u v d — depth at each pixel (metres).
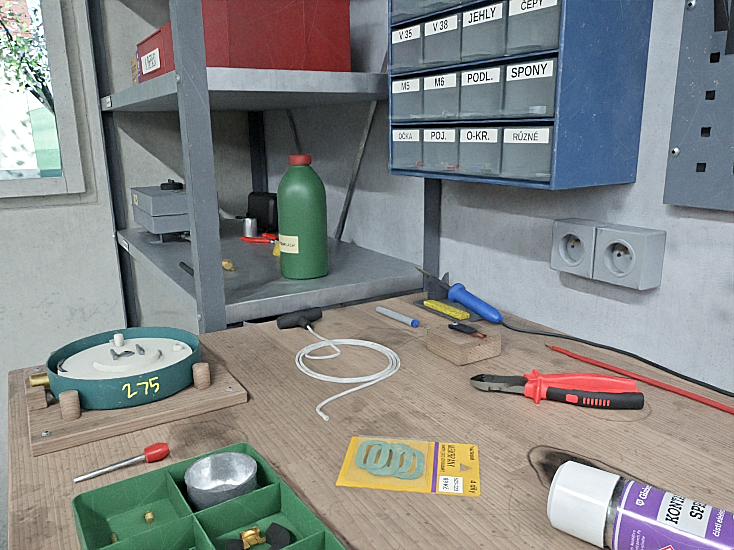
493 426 0.582
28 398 0.597
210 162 0.841
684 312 0.700
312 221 1.023
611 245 0.735
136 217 1.532
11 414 0.625
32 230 1.540
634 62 0.683
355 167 1.312
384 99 1.164
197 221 0.849
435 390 0.664
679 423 0.582
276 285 1.010
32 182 1.541
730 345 0.659
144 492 0.463
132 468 0.521
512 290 0.946
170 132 1.668
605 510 0.391
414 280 1.081
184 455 0.540
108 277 1.662
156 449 0.527
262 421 0.601
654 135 0.702
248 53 1.015
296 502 0.428
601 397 0.606
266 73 0.860
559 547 0.414
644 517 0.378
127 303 1.682
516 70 0.680
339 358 0.762
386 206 1.235
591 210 0.794
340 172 1.388
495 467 0.512
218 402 0.625
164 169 1.680
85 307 1.647
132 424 0.582
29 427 0.569
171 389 0.625
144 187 1.549
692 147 0.645
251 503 0.438
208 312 0.886
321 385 0.683
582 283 0.824
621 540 0.384
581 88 0.647
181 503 0.436
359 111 1.275
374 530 0.435
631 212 0.742
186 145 0.828
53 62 1.510
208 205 0.852
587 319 0.825
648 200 0.720
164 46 0.943
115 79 1.568
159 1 1.584
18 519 0.454
